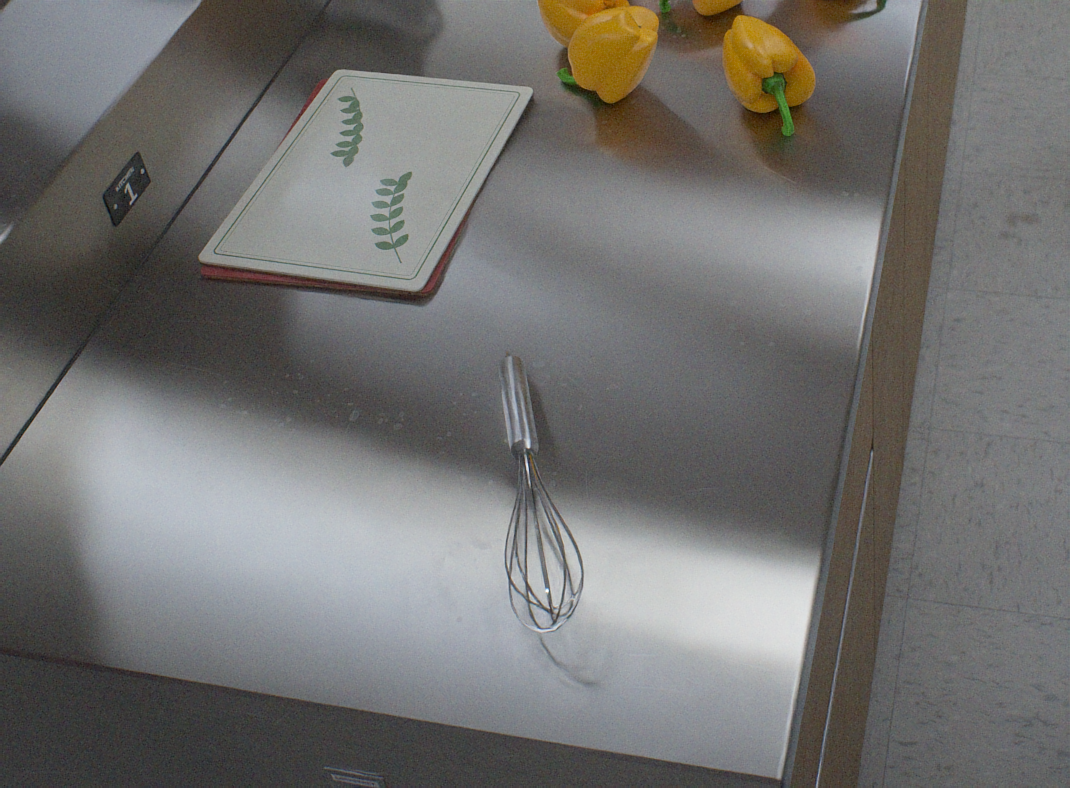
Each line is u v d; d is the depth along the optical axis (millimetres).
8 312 1180
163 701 1035
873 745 1904
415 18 1636
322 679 1007
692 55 1538
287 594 1063
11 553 1111
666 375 1197
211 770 1089
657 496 1104
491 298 1283
